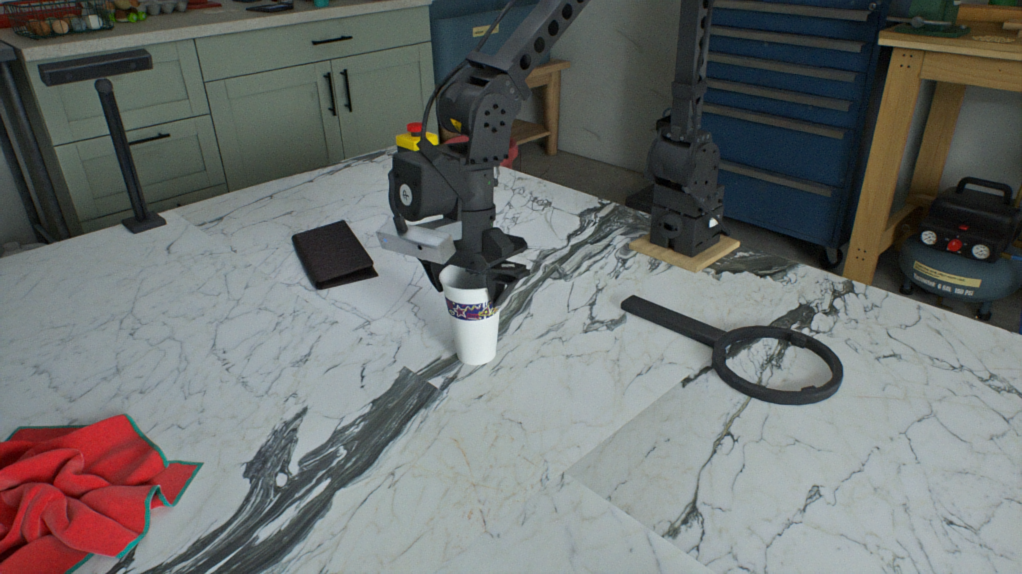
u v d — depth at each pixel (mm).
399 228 764
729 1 2462
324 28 2684
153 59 2302
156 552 657
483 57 796
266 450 776
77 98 2194
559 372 891
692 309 1019
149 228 1306
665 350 929
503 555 646
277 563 644
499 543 658
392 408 836
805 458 748
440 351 938
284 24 2545
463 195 785
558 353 928
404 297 1067
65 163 2221
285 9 2612
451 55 3192
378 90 2951
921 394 838
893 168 2197
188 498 716
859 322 979
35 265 1188
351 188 1474
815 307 1017
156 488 708
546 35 809
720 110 2633
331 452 771
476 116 755
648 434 786
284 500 711
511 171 1544
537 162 3805
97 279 1139
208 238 1269
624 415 816
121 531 658
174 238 1272
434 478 734
